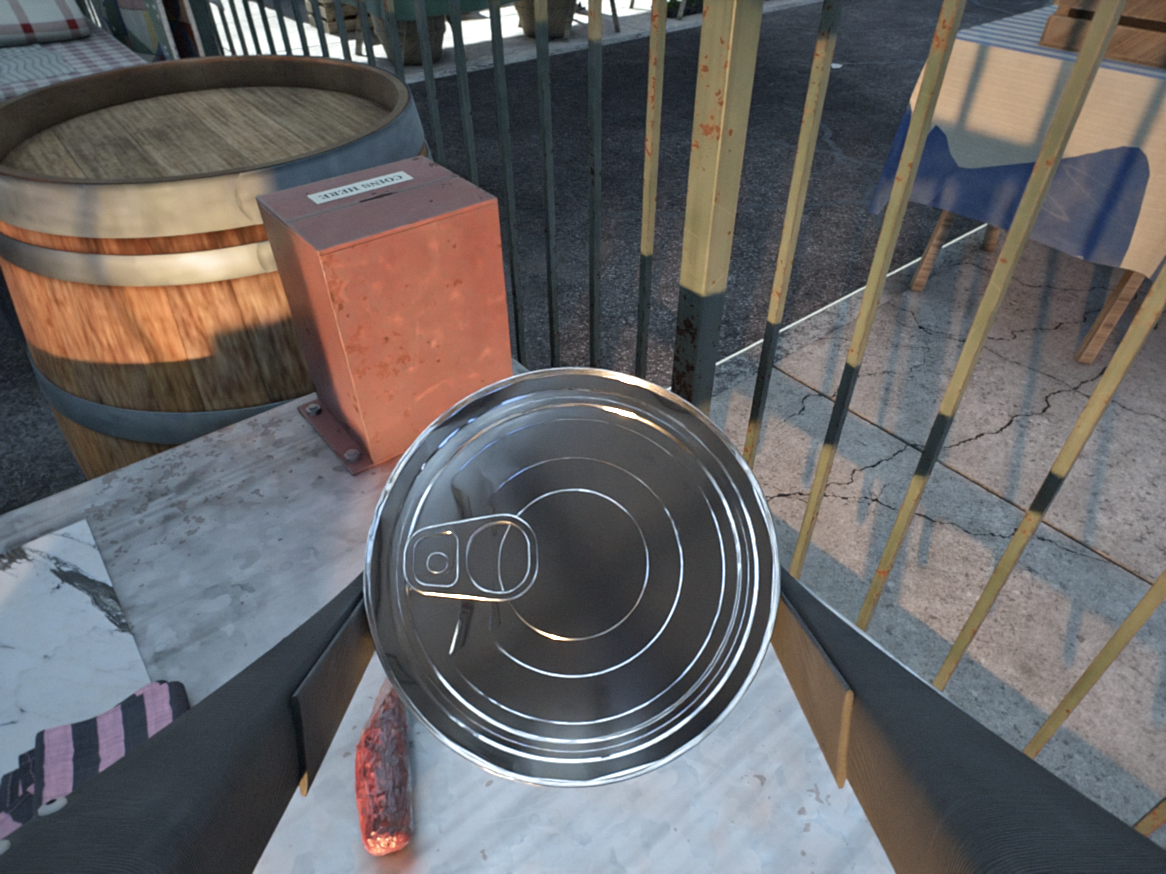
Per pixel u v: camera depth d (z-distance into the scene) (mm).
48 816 77
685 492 141
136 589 584
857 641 117
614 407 145
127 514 646
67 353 895
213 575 595
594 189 1141
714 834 446
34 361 978
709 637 134
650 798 462
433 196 629
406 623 133
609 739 128
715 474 142
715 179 909
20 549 613
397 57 1464
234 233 818
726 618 135
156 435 922
